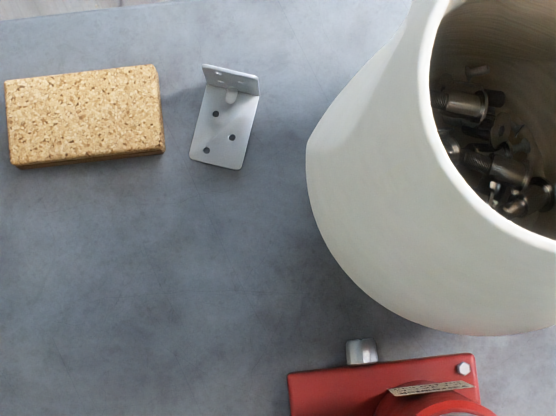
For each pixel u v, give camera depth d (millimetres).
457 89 719
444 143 706
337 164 529
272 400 741
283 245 752
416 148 420
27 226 754
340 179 529
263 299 748
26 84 735
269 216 754
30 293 749
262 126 760
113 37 768
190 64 765
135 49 767
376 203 487
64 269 750
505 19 600
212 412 740
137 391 742
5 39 768
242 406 740
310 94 763
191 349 744
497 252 424
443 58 724
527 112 742
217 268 750
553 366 742
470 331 581
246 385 742
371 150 471
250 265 750
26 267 751
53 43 767
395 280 539
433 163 409
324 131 582
